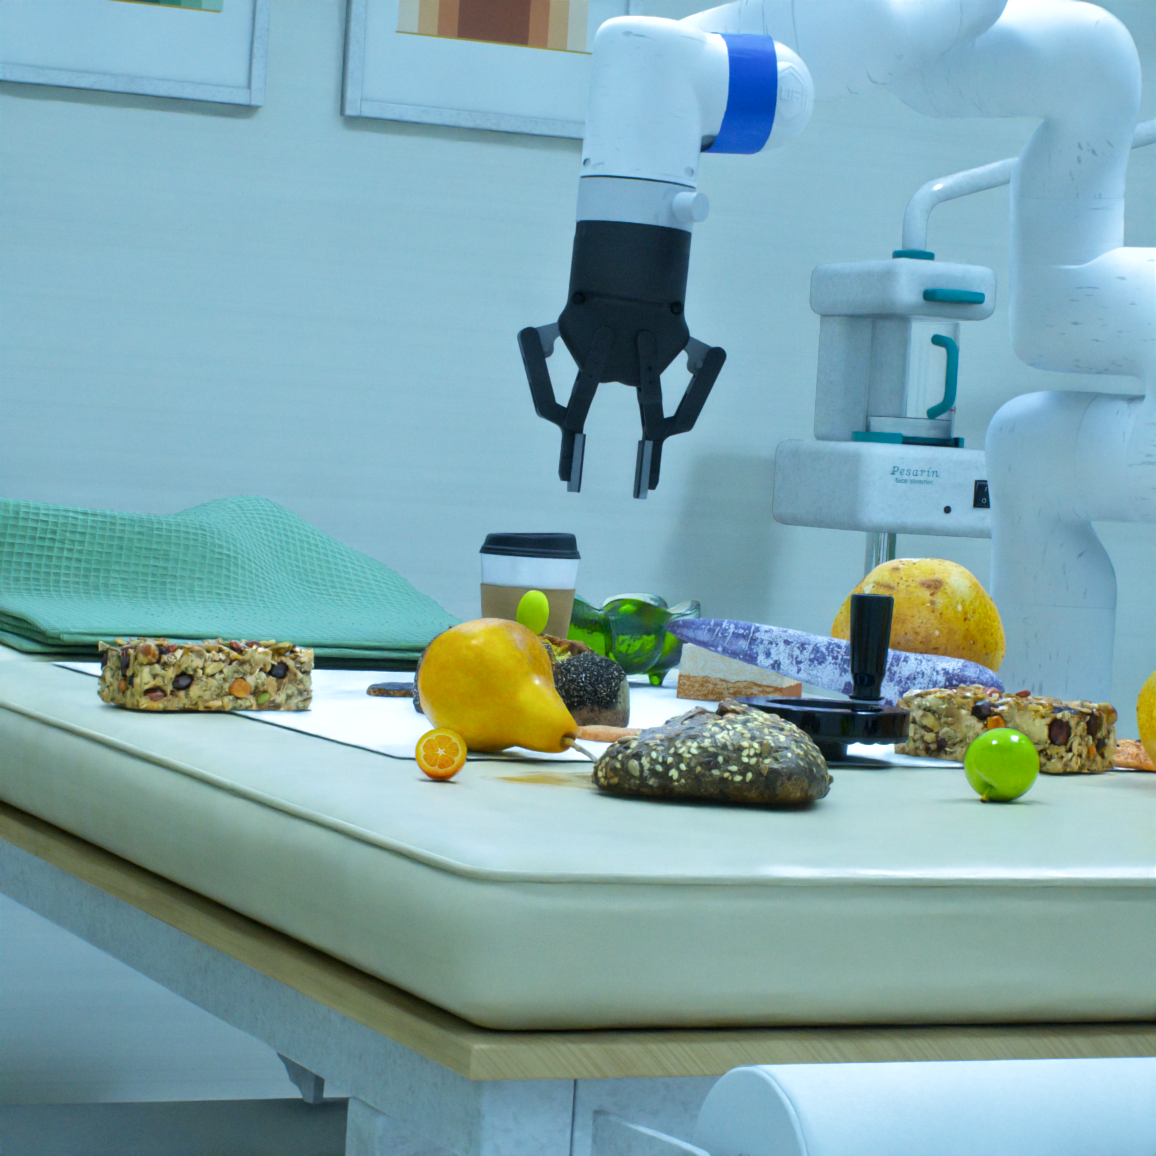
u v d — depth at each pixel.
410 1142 1.482
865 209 3.804
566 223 3.659
